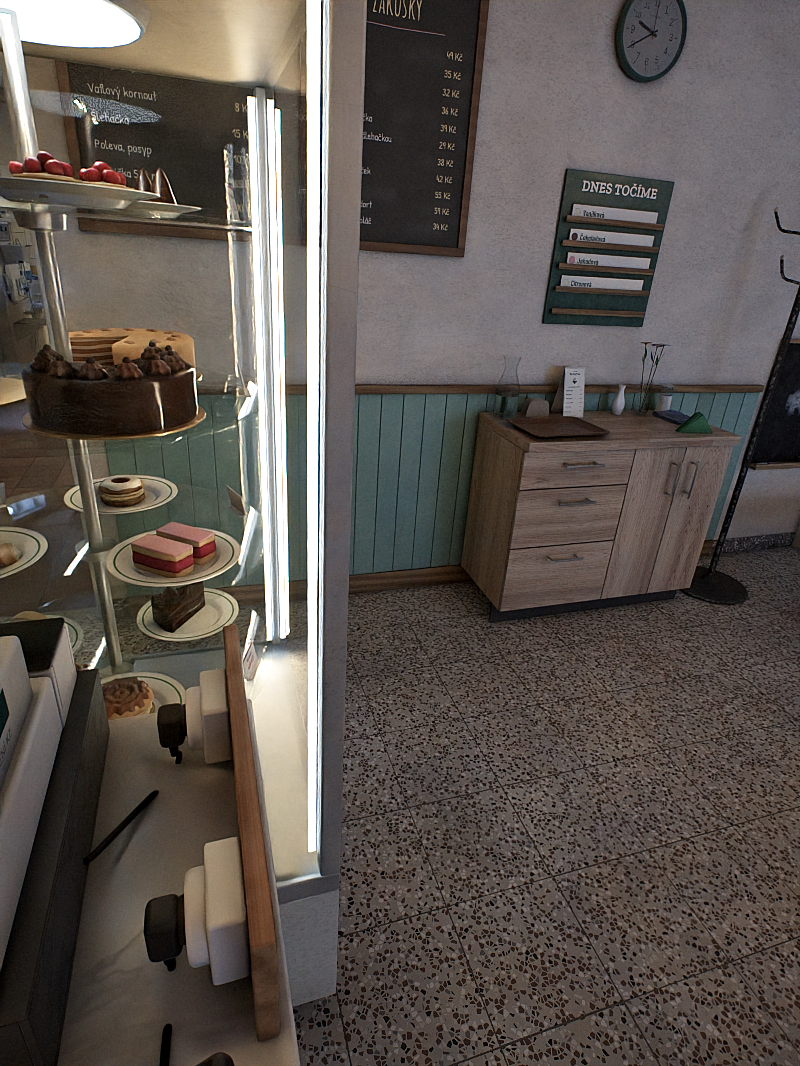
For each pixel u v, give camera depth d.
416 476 2.630
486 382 2.556
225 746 0.661
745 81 2.350
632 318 2.624
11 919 0.426
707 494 2.614
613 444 2.315
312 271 0.673
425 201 2.170
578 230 2.373
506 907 1.488
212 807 0.649
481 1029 1.250
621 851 1.652
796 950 1.439
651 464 2.447
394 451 2.547
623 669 2.398
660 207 2.448
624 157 2.332
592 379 2.709
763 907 1.532
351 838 1.634
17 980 0.401
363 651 2.395
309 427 0.747
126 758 0.701
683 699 2.254
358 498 2.589
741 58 2.308
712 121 2.377
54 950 0.451
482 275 2.357
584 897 1.525
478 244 2.302
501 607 2.527
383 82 1.977
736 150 2.458
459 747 1.961
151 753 0.711
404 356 2.400
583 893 1.534
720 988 1.352
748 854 1.669
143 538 0.970
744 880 1.597
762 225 2.641
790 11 2.289
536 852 1.632
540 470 2.293
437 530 2.783
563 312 2.494
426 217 2.194
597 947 1.415
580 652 2.484
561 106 2.184
